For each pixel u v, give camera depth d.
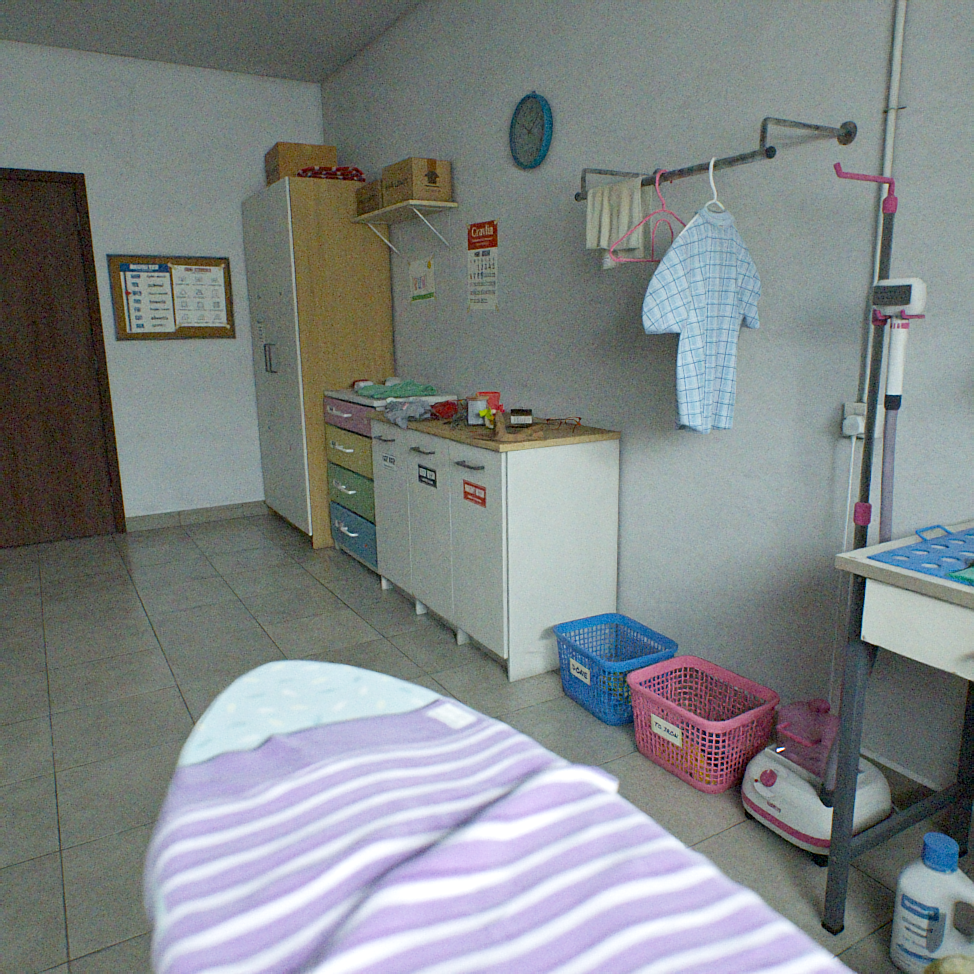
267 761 0.699
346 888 0.541
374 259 4.339
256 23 3.976
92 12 3.805
